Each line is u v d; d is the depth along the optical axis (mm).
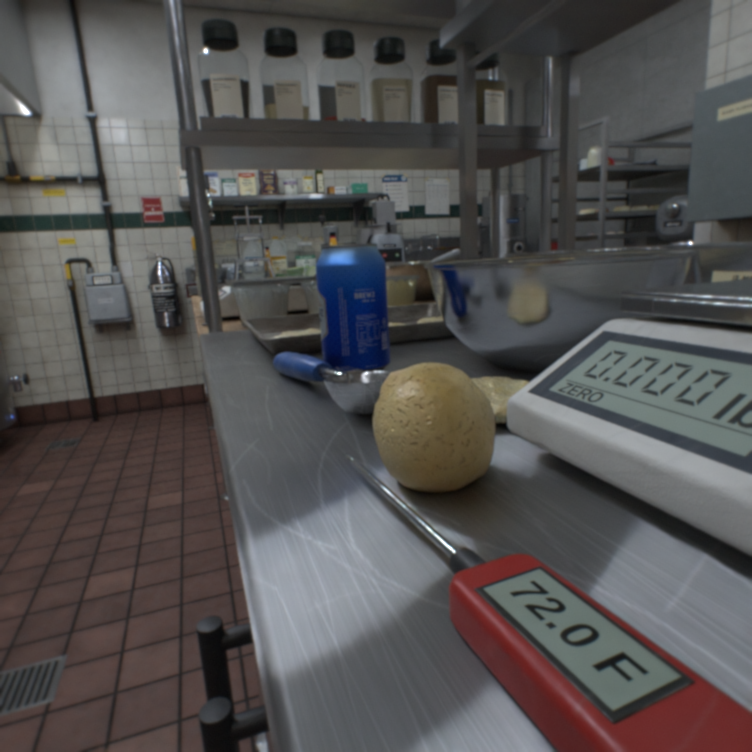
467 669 145
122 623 1583
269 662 153
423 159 1111
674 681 116
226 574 1800
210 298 928
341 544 211
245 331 883
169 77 3581
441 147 1007
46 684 1367
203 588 1730
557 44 941
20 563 1945
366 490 259
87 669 1409
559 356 445
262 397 447
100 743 1187
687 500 188
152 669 1395
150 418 3718
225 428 369
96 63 3430
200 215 897
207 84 944
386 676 144
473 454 242
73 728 1230
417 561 197
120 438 3315
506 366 491
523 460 284
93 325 3711
